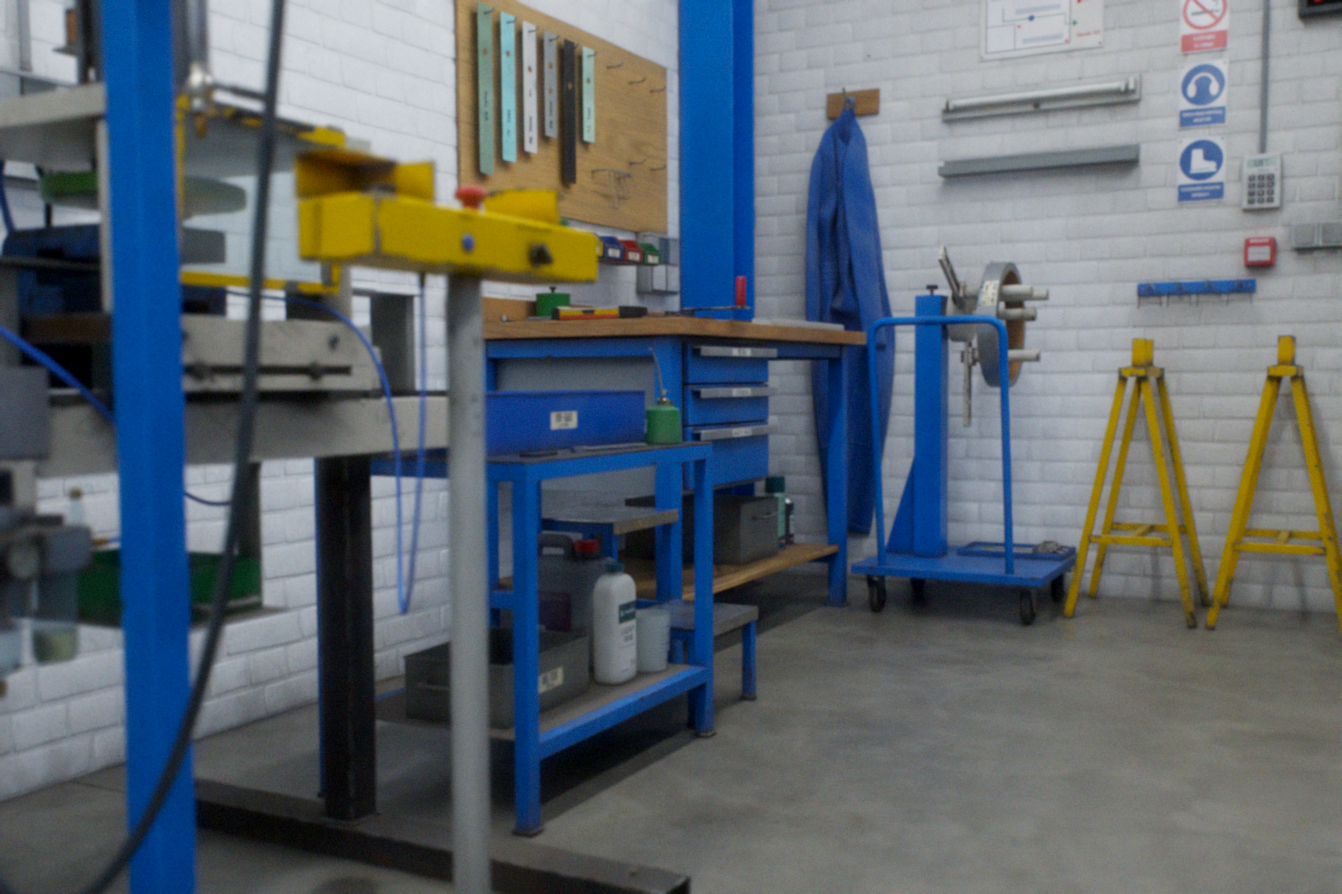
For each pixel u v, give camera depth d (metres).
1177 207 4.213
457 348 1.467
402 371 2.106
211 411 1.630
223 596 1.251
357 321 3.099
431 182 1.348
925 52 4.575
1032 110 4.386
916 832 2.124
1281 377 4.003
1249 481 3.737
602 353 3.225
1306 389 3.973
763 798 2.297
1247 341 4.138
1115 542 3.912
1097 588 4.331
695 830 2.137
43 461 1.425
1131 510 4.334
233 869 1.983
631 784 2.380
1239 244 4.134
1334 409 4.031
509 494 3.672
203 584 1.603
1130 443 4.323
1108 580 4.380
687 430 3.192
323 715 2.040
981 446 4.557
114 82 1.353
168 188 1.377
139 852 1.400
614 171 3.991
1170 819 2.183
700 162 4.487
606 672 2.514
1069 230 4.377
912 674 3.247
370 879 1.938
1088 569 4.408
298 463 2.937
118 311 1.370
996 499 4.546
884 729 2.742
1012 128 4.450
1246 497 3.757
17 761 2.340
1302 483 4.085
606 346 3.218
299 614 2.956
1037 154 4.407
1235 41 4.109
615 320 3.150
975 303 4.189
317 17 2.964
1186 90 4.177
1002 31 4.441
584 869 1.840
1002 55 4.446
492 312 3.531
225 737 2.714
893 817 2.196
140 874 1.401
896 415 4.701
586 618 2.634
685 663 3.384
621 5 4.161
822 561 4.235
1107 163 4.280
